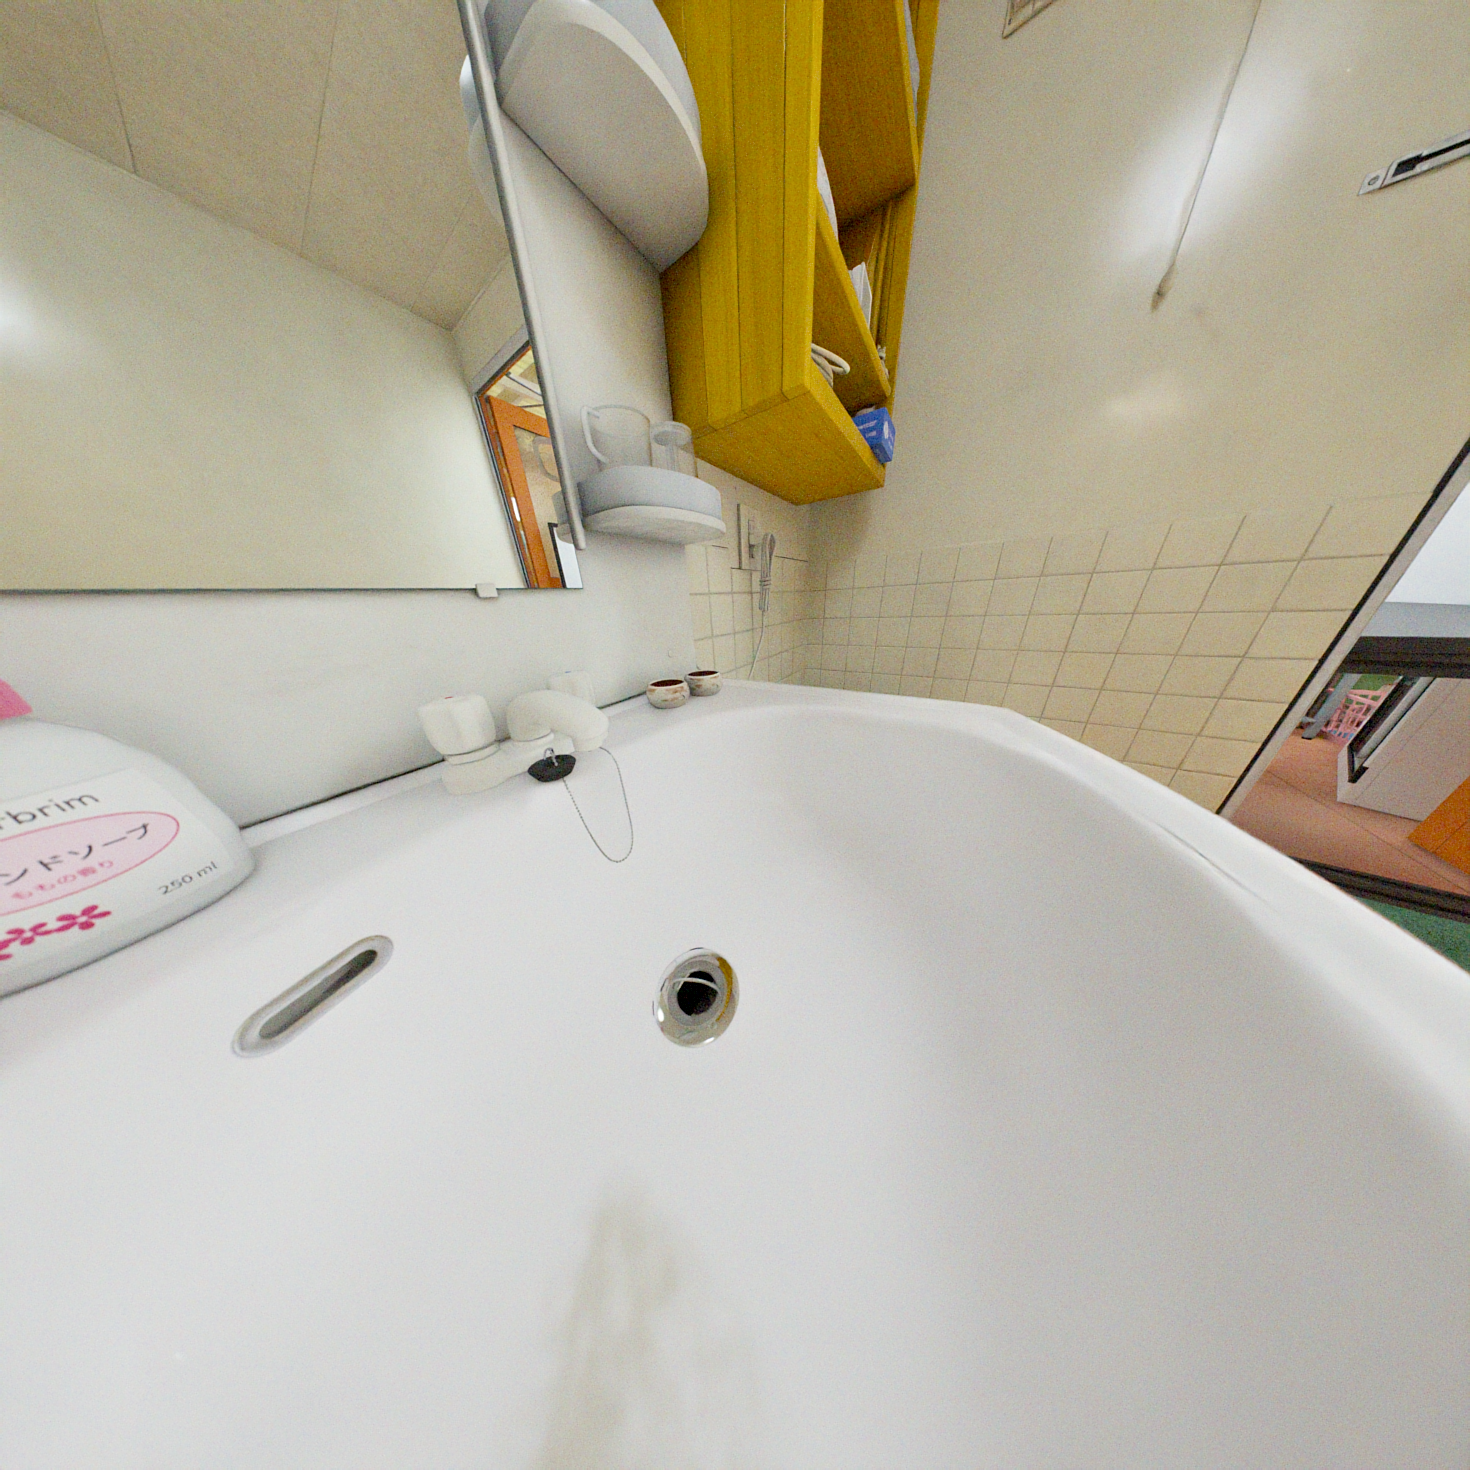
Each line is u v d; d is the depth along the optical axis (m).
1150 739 0.698
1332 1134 0.098
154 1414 0.108
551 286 0.310
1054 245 0.556
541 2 0.219
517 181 0.276
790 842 0.374
